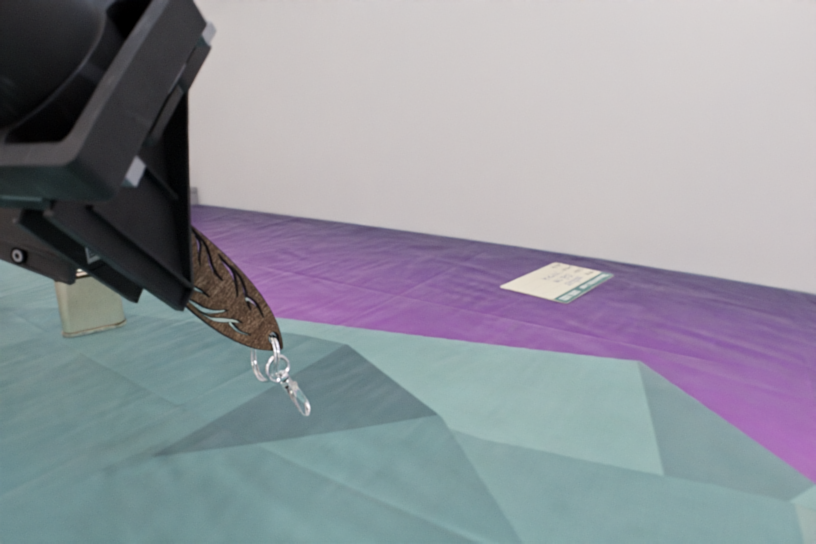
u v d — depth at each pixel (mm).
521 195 716
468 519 241
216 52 952
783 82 511
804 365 380
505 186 724
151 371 377
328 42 816
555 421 320
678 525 229
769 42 508
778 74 512
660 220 627
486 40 684
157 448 288
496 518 241
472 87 712
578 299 531
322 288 561
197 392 350
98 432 299
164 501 246
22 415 310
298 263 652
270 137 931
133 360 393
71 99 144
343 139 848
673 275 612
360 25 778
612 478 266
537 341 434
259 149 952
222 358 401
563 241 701
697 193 595
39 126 142
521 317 485
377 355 409
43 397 333
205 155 1037
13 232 220
